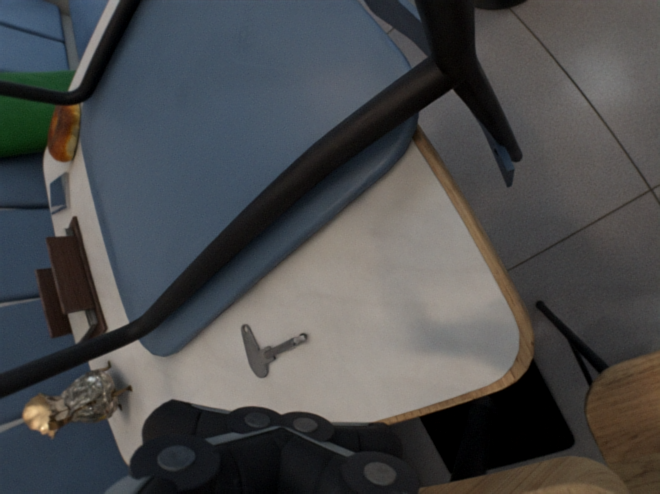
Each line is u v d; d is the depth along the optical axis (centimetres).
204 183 24.3
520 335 15.2
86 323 38.2
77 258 39.7
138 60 29.6
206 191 24.2
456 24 8.9
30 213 78.2
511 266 80.6
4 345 60.9
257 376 23.6
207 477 5.0
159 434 6.5
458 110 84.8
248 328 24.0
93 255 39.7
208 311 24.9
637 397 33.2
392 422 19.0
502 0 75.2
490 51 79.1
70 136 39.8
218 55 23.1
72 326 41.5
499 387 15.8
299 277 21.6
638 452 33.0
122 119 31.5
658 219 62.8
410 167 17.6
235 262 22.9
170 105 26.5
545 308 70.6
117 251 33.0
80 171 41.3
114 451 67.1
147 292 29.9
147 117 28.6
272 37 20.4
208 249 21.3
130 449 39.1
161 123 27.3
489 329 15.9
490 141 36.8
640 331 65.4
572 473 14.6
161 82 27.3
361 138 15.4
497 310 15.7
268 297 23.1
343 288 20.0
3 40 92.5
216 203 23.6
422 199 17.3
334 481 5.9
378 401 19.2
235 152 22.4
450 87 13.3
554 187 74.2
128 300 32.3
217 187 23.5
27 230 75.7
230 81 22.5
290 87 19.8
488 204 82.8
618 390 34.3
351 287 19.7
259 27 20.9
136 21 30.0
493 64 79.0
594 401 35.7
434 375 17.4
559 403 74.9
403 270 18.1
